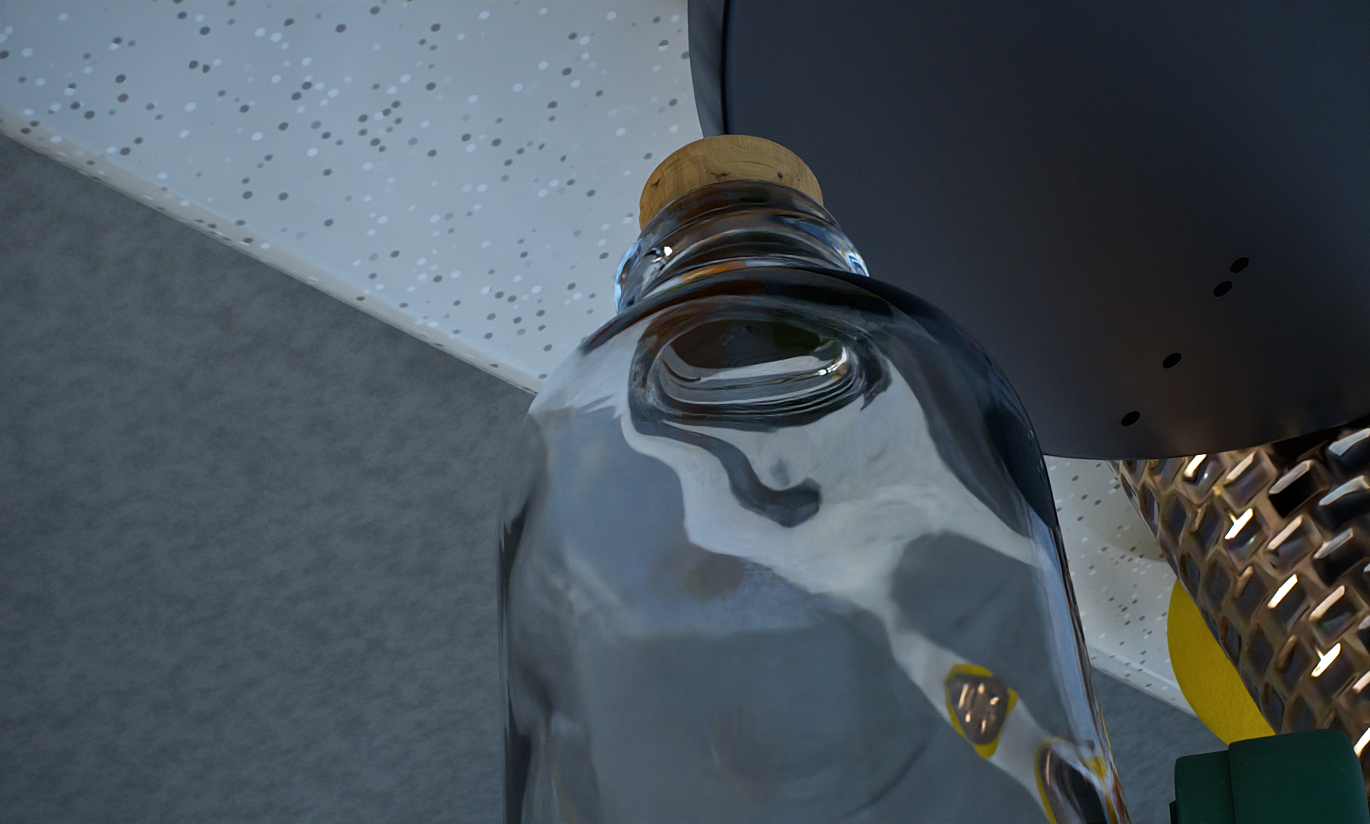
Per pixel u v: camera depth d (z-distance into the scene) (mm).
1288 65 494
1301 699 580
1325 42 494
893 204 480
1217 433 571
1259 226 526
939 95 465
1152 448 566
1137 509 640
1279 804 162
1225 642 608
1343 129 514
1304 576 580
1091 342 531
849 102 458
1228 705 690
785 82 449
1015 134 479
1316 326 557
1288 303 548
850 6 442
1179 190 508
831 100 456
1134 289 525
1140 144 494
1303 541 583
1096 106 482
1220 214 518
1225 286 538
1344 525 578
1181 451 571
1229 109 497
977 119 473
